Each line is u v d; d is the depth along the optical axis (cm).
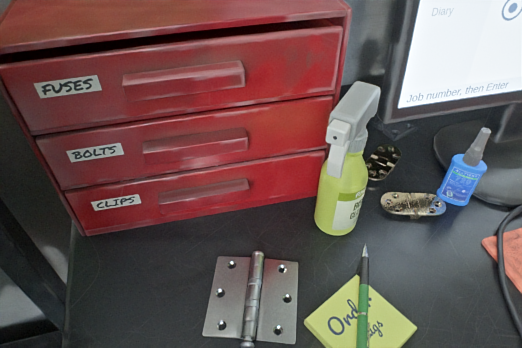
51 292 72.0
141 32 29.2
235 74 31.3
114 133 34.7
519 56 41.2
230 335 35.3
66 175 36.7
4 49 27.6
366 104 31.7
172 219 45.2
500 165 49.5
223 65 31.7
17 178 66.2
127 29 29.0
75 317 36.9
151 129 35.3
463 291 38.7
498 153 51.2
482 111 61.4
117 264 41.3
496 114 51.5
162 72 30.9
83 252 42.4
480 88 42.7
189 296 38.6
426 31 36.5
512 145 52.4
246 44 31.6
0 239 59.1
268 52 32.6
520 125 51.7
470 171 43.0
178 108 34.4
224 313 36.9
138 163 37.8
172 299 38.4
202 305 37.9
